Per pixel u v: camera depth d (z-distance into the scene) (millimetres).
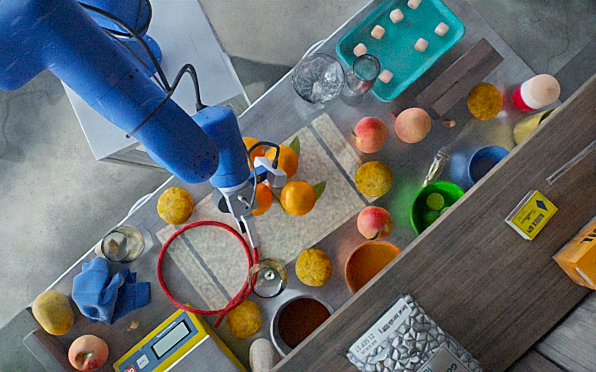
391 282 543
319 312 961
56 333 929
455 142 1002
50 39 488
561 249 542
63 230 1806
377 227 922
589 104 552
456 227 546
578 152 550
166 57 1068
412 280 543
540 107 945
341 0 1846
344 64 1007
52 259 1801
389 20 1008
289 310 961
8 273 1798
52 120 1822
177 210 971
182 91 1065
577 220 547
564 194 548
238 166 741
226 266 985
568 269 528
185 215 974
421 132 940
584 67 1841
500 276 544
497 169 550
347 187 992
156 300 986
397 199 997
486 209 547
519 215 532
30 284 1797
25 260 1800
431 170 980
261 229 988
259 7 1843
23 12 468
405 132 945
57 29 486
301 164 994
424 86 1006
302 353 539
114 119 572
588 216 547
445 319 542
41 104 1824
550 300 543
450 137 1002
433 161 1000
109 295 923
